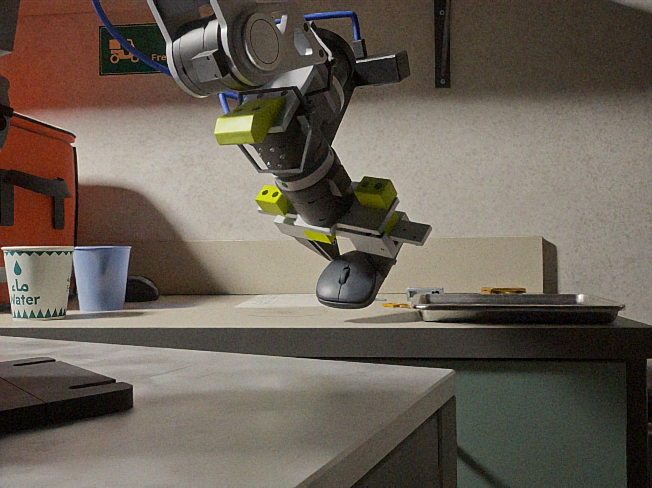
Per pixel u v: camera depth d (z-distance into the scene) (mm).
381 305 800
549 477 569
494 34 993
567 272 980
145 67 1047
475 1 996
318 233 586
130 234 1053
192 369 400
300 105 501
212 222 1038
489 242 977
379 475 271
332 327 587
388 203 556
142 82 1052
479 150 994
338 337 583
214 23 439
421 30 1005
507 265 974
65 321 661
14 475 214
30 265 661
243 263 1016
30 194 852
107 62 1053
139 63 1048
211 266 1022
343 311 730
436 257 985
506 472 573
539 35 986
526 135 987
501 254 975
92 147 1060
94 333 607
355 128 1015
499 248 975
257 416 286
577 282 978
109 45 1053
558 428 568
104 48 1054
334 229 577
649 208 968
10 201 800
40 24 1071
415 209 1004
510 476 572
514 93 989
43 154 885
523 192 987
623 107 972
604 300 634
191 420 280
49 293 672
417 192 1004
